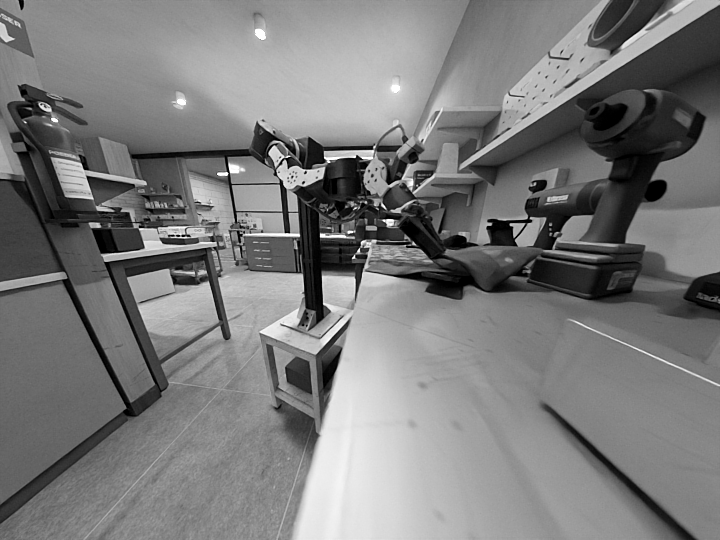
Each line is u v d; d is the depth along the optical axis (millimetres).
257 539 486
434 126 911
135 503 533
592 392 60
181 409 834
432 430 68
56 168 504
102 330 678
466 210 1060
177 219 4085
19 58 463
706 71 256
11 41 445
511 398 82
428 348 115
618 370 54
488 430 68
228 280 2754
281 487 594
